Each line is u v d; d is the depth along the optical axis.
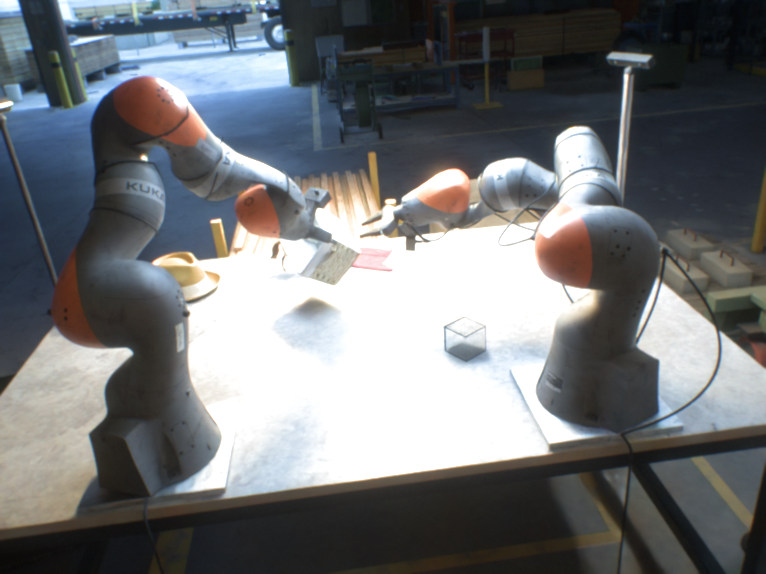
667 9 12.978
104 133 1.324
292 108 10.549
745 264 3.733
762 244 4.098
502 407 1.461
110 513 1.256
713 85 9.418
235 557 2.233
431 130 8.190
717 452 1.371
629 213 1.249
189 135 1.357
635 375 1.276
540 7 13.379
